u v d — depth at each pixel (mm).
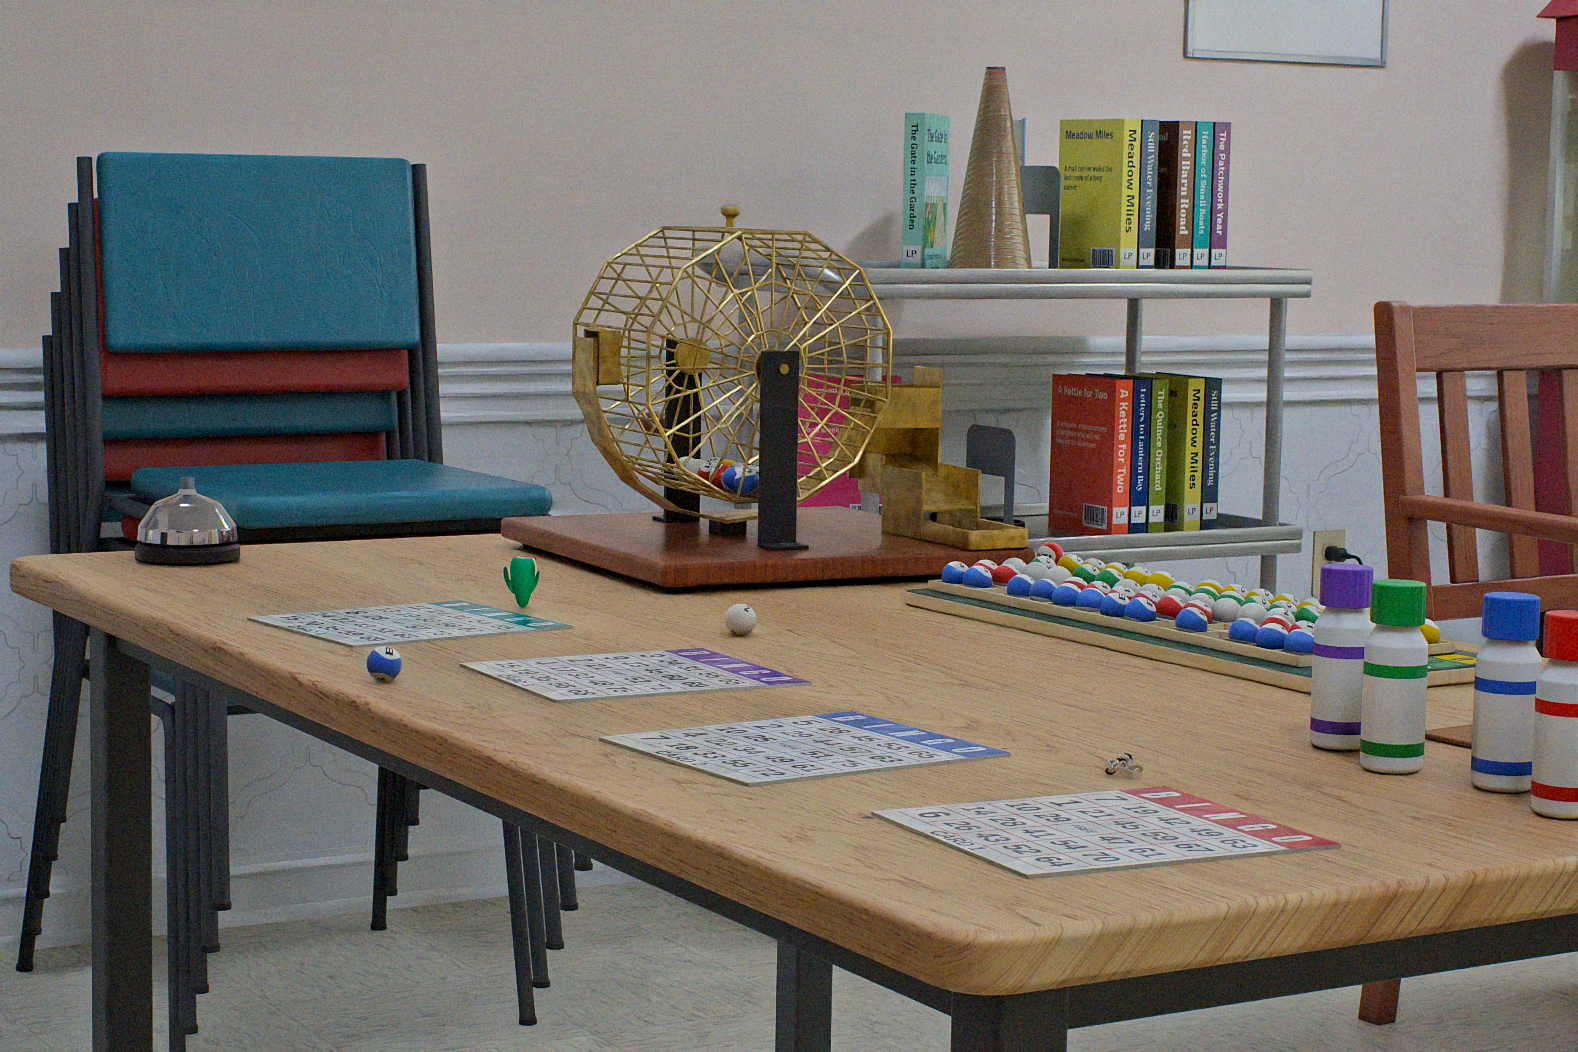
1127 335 4813
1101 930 1301
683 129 4512
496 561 2485
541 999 3918
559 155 4413
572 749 1671
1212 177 4510
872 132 4680
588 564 2477
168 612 2163
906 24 4691
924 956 1294
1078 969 1296
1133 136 4425
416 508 3514
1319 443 5198
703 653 2008
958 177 4769
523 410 4418
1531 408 5440
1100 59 4884
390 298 3929
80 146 4053
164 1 4090
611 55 4439
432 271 4331
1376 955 1469
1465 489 3863
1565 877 1438
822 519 2624
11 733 4086
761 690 1878
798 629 2138
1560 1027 3876
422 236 3967
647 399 2376
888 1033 3791
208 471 3702
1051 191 4409
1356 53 5147
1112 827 1484
